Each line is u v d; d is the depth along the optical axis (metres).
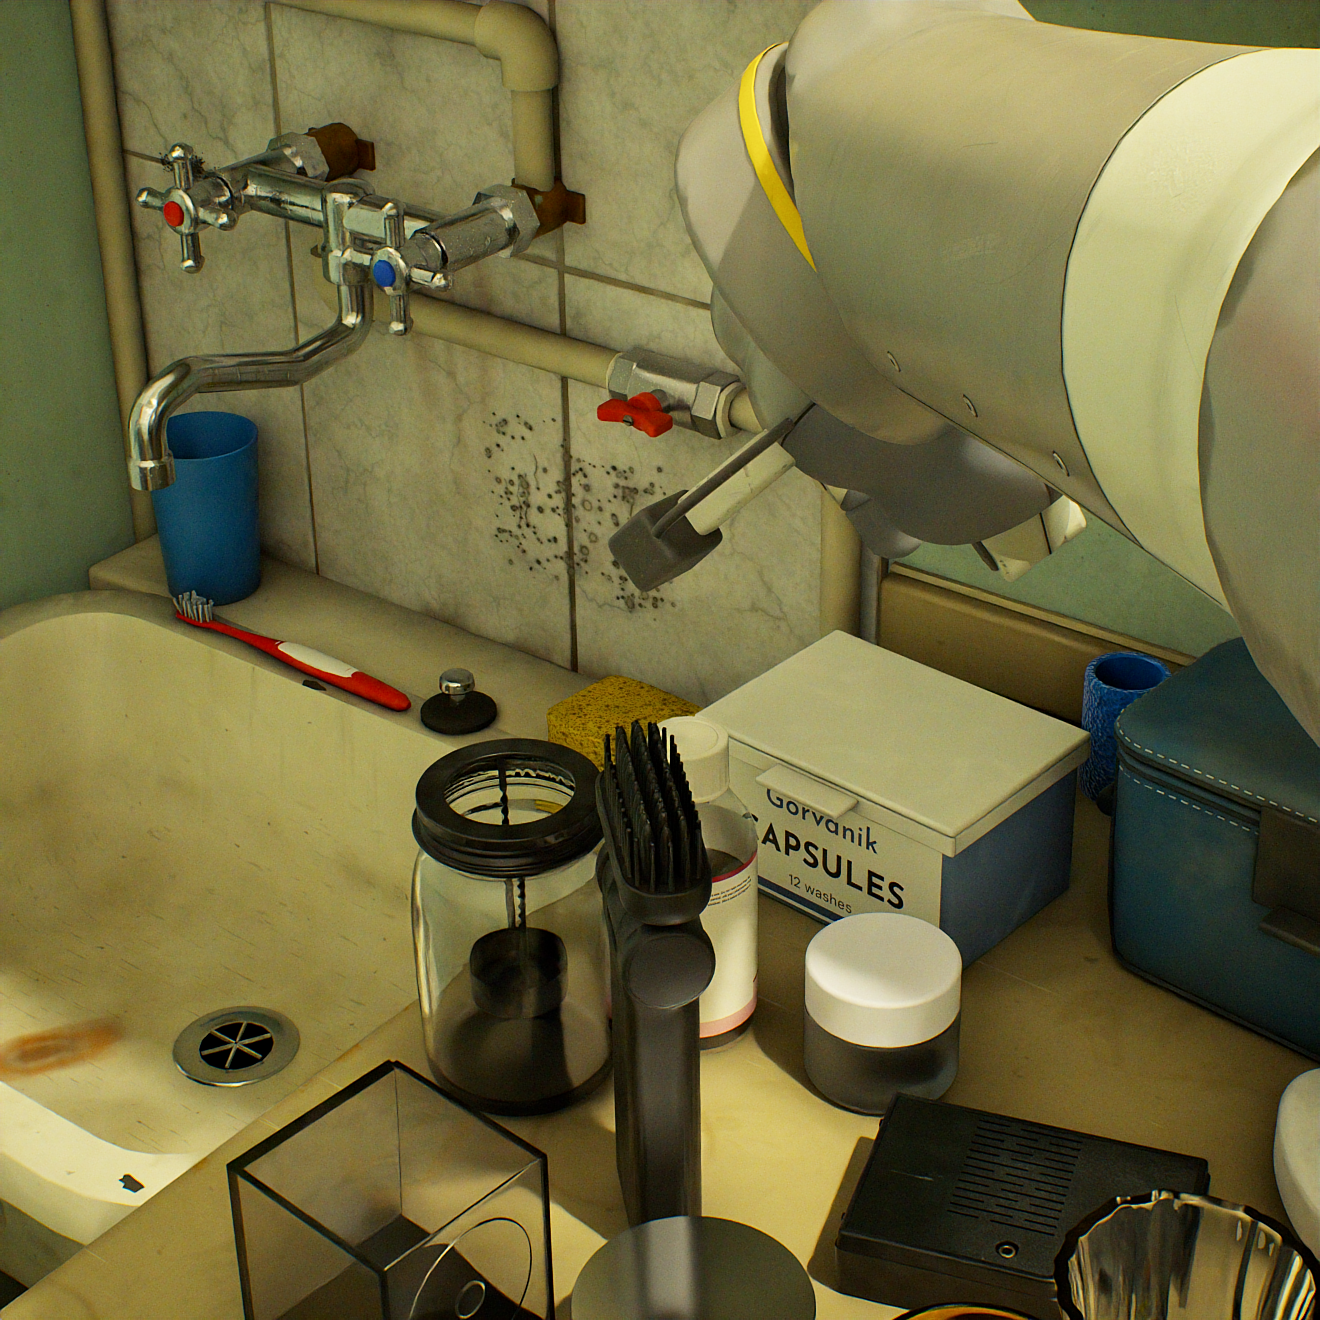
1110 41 0.407
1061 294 0.340
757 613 1.366
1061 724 1.100
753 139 0.518
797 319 0.517
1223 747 1.010
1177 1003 1.056
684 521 0.678
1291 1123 0.938
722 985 1.013
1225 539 0.274
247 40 1.442
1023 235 0.361
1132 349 0.311
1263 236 0.271
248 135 1.471
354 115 1.412
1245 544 0.269
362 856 1.465
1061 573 1.243
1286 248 0.267
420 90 1.374
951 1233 0.895
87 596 1.558
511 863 0.945
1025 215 0.363
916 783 1.060
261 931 1.522
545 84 1.294
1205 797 1.005
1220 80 0.337
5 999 1.481
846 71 0.494
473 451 1.455
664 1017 0.878
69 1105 1.396
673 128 1.276
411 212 1.298
